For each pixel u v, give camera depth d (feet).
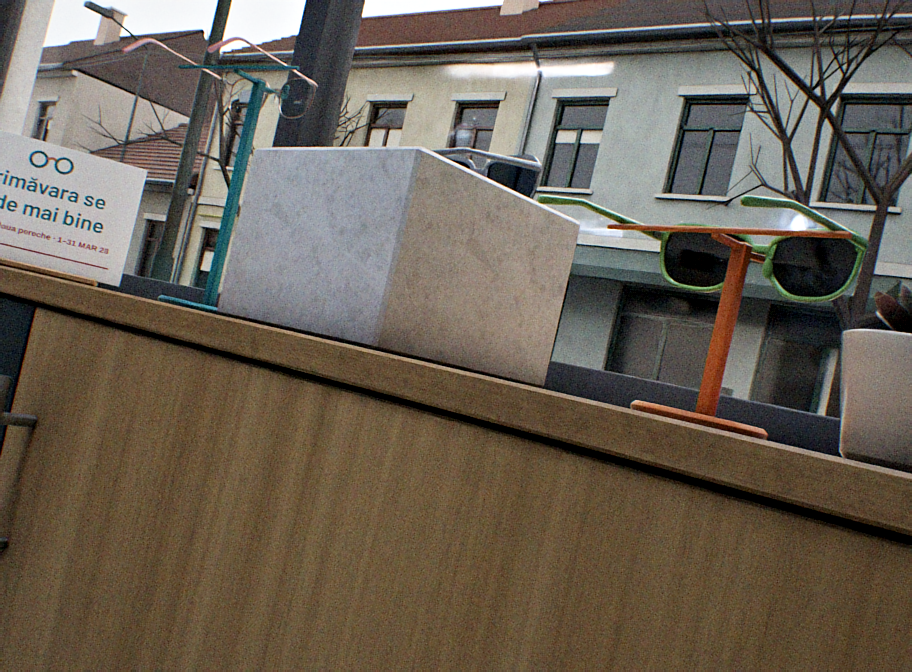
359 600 1.589
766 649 1.172
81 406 2.207
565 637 1.342
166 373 2.028
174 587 1.891
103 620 2.018
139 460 2.035
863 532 1.129
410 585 1.528
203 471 1.898
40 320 2.387
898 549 1.099
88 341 2.236
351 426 1.668
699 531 1.248
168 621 1.885
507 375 2.287
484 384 1.487
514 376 2.307
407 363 1.594
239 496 1.819
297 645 1.659
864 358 1.599
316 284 2.136
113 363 2.157
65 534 2.160
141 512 1.999
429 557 1.514
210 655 1.793
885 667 1.085
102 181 3.623
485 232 2.155
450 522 1.499
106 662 1.987
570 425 1.378
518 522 1.421
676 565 1.260
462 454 1.507
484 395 1.483
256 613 1.736
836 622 1.127
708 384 1.929
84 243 3.570
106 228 3.606
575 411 1.377
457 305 2.123
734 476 1.218
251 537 1.779
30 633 2.183
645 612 1.276
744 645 1.189
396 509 1.572
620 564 1.309
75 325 2.282
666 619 1.256
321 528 1.671
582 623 1.330
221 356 1.930
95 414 2.166
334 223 2.130
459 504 1.494
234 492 1.830
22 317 2.446
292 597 1.686
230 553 1.807
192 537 1.884
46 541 2.203
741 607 1.199
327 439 1.699
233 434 1.861
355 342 2.005
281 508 1.742
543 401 1.414
